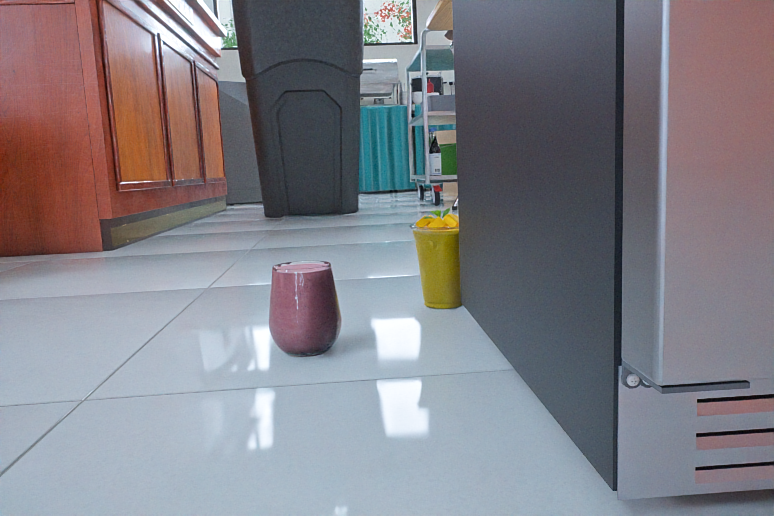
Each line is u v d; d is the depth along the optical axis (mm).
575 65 379
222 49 5889
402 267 1333
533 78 468
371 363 682
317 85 2872
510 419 516
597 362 369
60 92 1823
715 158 281
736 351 295
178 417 553
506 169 565
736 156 281
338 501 400
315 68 2850
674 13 271
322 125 2924
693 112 277
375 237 1944
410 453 463
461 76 768
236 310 982
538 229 475
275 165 2946
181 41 2889
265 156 2932
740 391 350
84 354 771
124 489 429
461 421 517
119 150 1971
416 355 704
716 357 295
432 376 631
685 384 302
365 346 749
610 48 327
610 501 386
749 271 289
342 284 1166
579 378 402
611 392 350
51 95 1822
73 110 1833
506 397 565
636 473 354
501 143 579
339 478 430
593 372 376
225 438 505
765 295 292
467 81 731
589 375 383
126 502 411
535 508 382
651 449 352
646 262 299
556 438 477
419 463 447
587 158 368
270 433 510
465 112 754
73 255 1835
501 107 572
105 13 1916
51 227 1874
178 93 2766
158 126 2423
